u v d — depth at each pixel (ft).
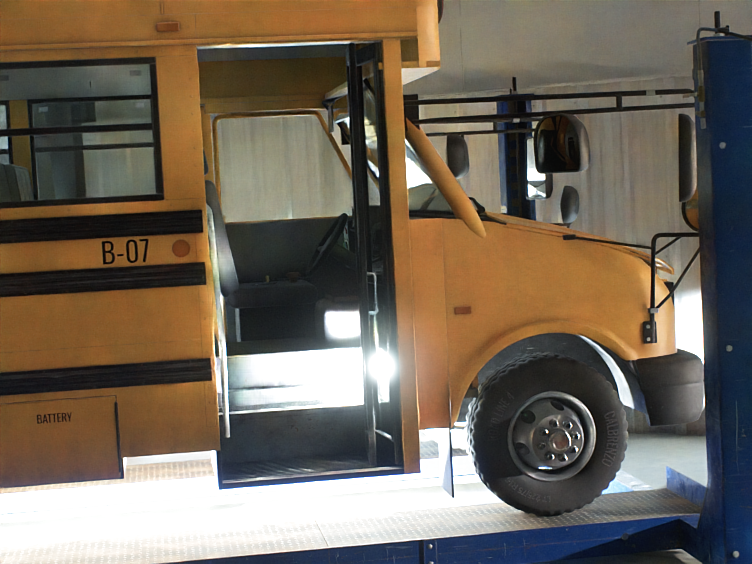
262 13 19.871
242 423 21.679
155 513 25.956
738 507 19.252
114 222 19.653
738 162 18.936
